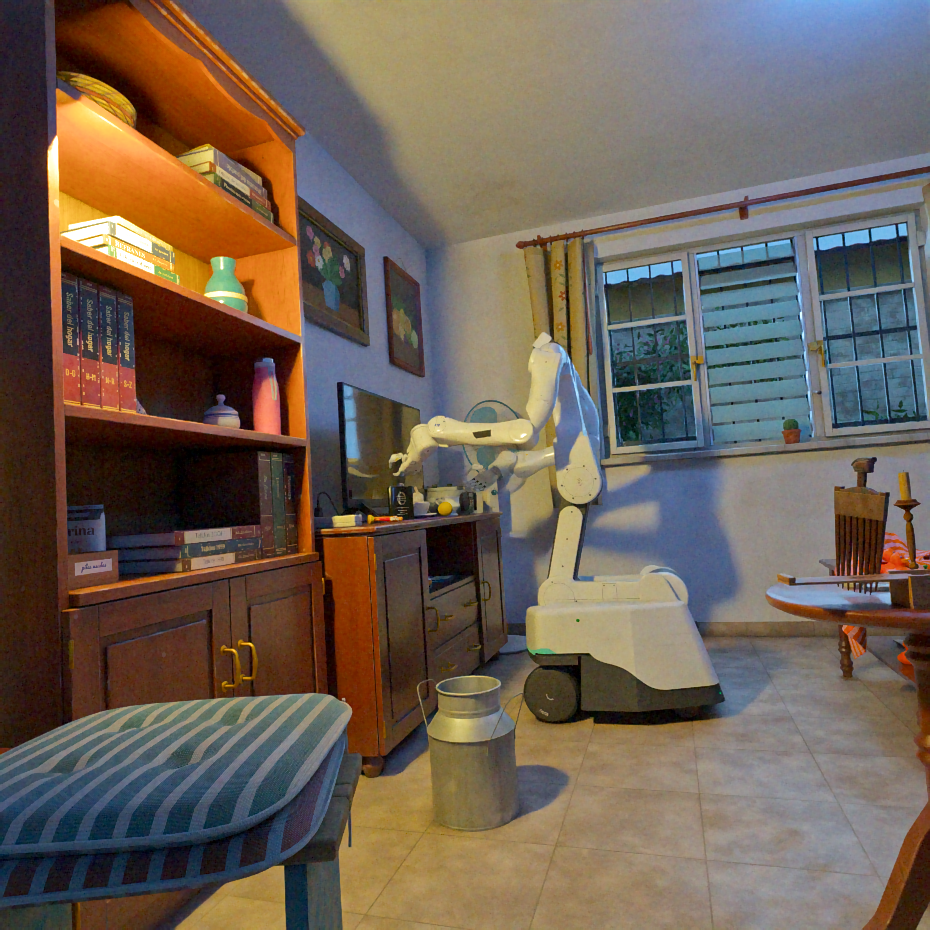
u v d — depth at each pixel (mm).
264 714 711
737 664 2743
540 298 3449
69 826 490
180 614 1271
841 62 2398
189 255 1856
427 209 3365
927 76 2515
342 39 2119
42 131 1099
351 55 2196
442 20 2064
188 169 1429
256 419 1737
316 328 2562
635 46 2241
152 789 524
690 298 3466
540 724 2163
